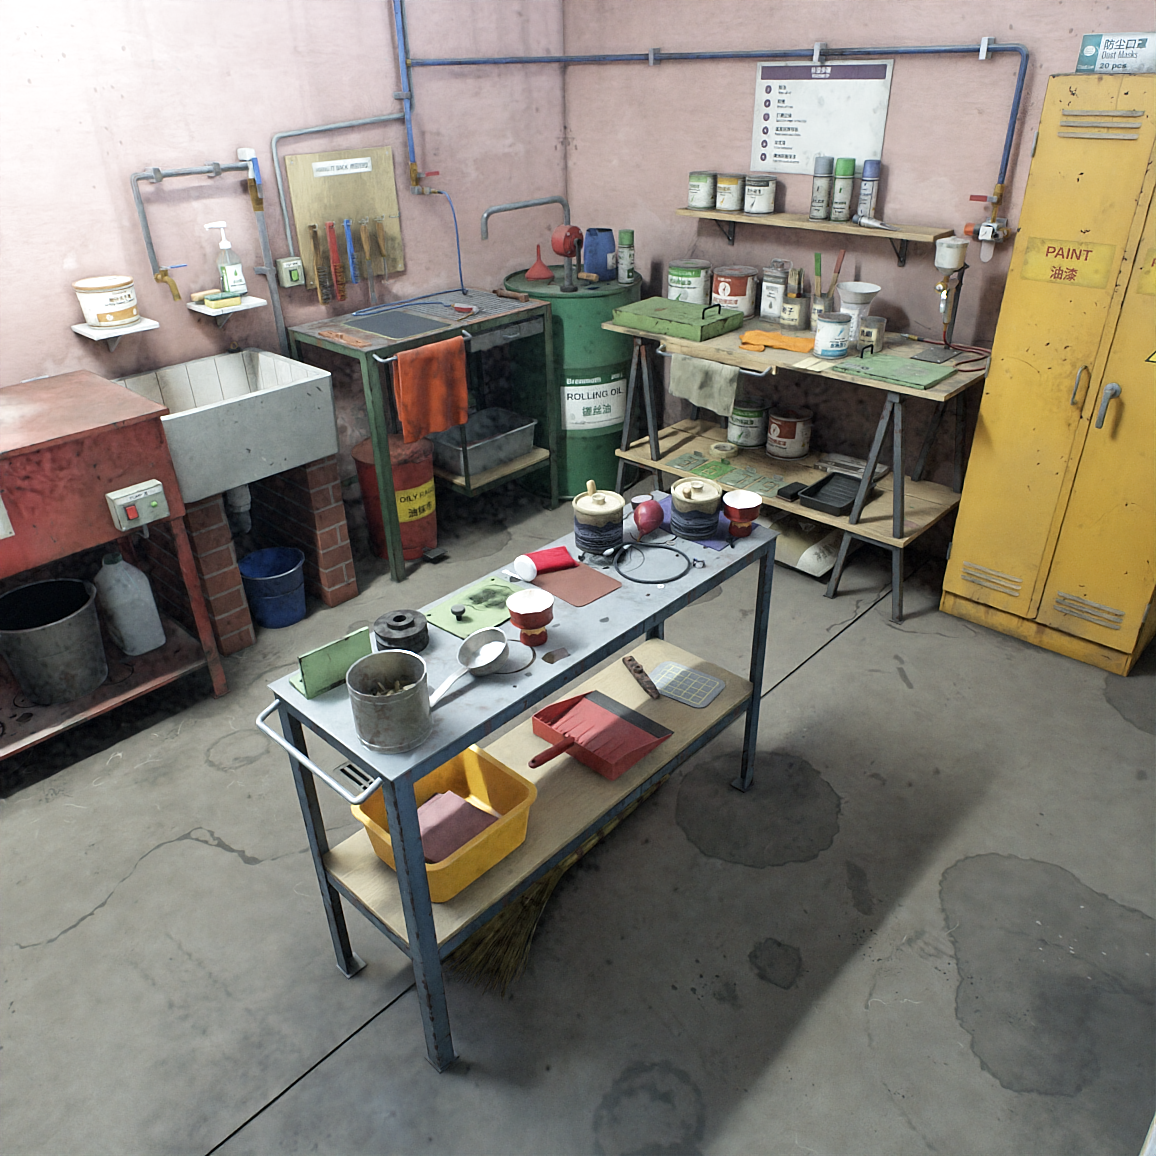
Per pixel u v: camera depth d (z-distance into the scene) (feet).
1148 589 8.434
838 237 10.491
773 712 8.598
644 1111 5.367
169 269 9.348
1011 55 8.635
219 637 9.462
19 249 8.322
